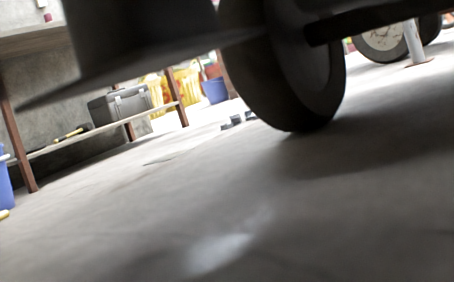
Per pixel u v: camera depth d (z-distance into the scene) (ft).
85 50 3.309
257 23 4.704
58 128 11.135
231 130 7.907
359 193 2.755
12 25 10.544
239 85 4.956
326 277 1.872
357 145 3.968
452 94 4.767
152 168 6.497
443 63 7.770
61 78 11.417
